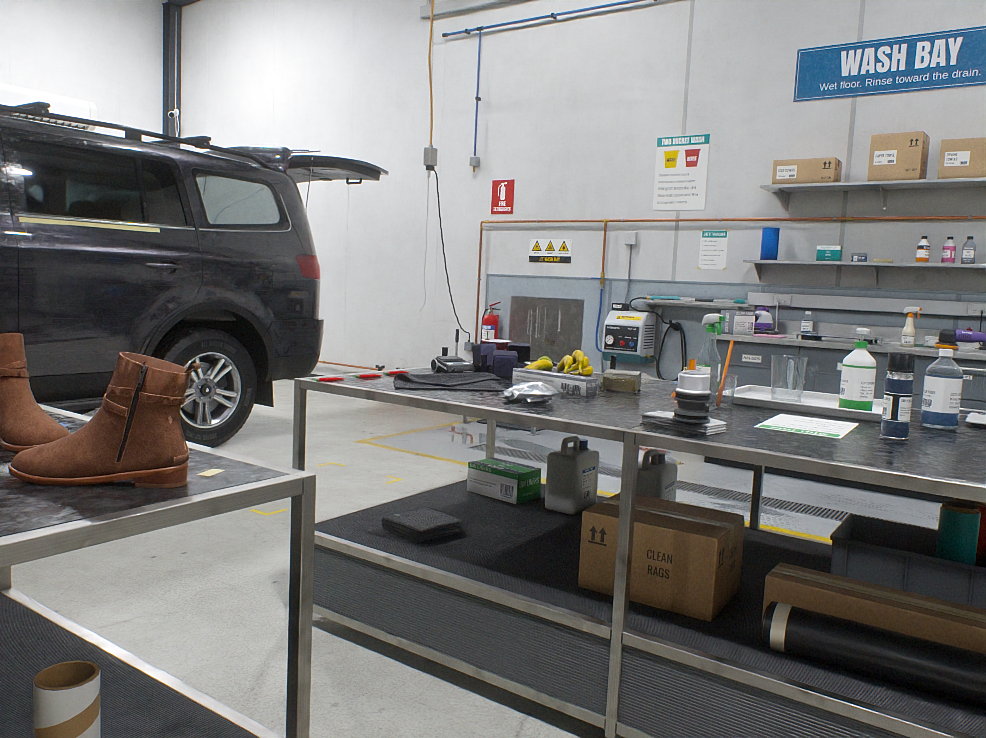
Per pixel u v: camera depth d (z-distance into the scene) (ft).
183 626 8.443
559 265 22.103
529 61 22.313
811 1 17.957
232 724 4.813
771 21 18.482
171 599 9.120
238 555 10.642
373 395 7.829
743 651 6.129
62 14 28.190
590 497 9.835
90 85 29.232
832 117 17.832
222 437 17.009
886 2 17.088
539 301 22.523
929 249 16.445
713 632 6.449
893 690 5.630
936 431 6.952
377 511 9.373
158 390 3.935
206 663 7.669
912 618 5.947
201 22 30.723
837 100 17.753
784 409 7.802
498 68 22.925
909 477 5.120
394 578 7.829
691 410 6.250
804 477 16.703
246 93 29.408
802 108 18.190
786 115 18.400
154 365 4.121
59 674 3.939
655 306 20.500
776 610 6.102
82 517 3.467
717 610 6.793
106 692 5.113
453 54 23.828
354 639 8.327
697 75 19.562
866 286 17.612
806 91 18.102
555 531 8.926
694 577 6.703
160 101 31.544
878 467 5.318
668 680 6.195
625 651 6.393
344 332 27.115
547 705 6.833
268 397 18.154
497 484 10.146
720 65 19.222
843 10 17.585
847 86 17.602
